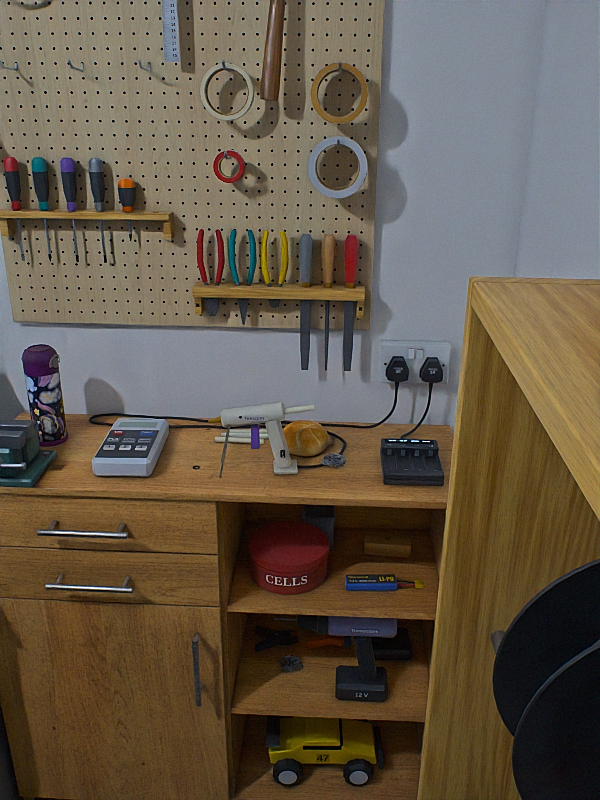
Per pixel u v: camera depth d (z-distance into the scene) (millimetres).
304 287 1461
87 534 1321
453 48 1331
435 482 1344
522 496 599
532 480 593
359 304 1466
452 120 1378
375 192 1416
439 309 1518
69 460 1427
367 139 1379
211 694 1506
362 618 1496
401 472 1347
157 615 1435
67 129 1398
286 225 1448
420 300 1513
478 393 566
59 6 1317
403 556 1595
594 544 613
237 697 1570
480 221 1446
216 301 1483
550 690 417
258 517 1707
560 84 1195
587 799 449
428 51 1335
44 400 1443
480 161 1403
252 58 1335
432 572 1547
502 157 1399
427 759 715
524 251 1403
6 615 1454
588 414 314
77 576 1409
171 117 1381
